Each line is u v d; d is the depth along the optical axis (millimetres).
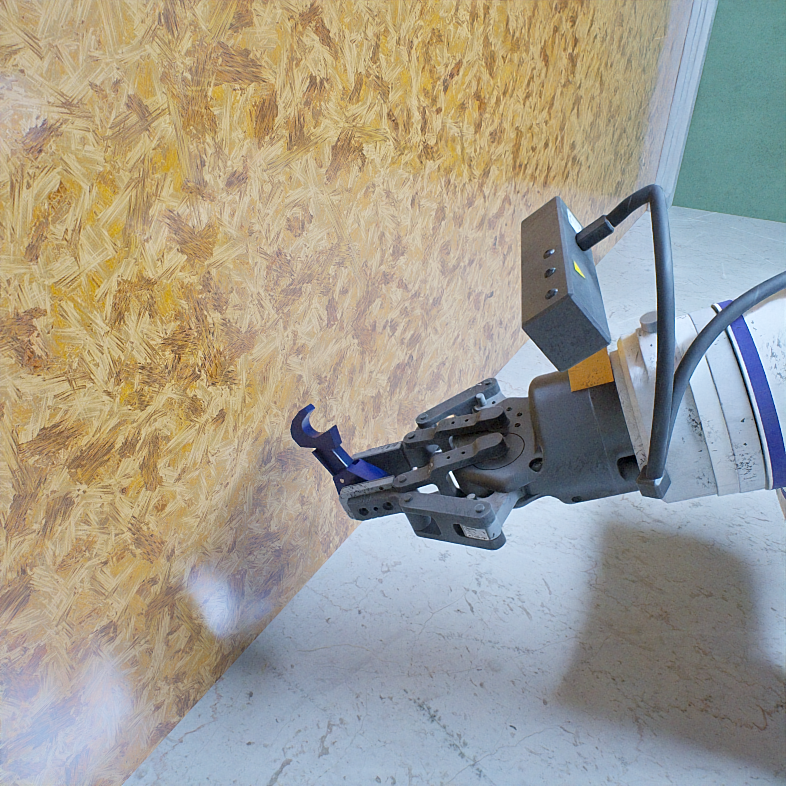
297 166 407
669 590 567
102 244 302
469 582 569
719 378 326
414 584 565
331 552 589
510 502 371
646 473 339
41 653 335
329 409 519
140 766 430
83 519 335
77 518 332
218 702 469
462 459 389
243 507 454
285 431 474
